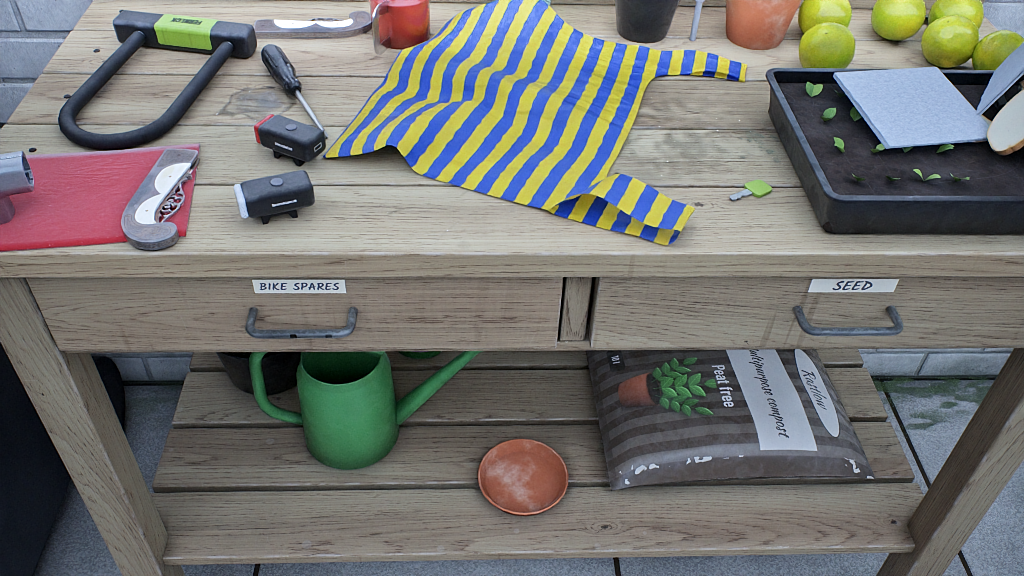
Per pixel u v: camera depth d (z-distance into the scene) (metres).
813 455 1.339
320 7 1.205
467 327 0.920
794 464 1.340
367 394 1.275
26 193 0.874
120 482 1.096
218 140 0.959
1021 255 0.862
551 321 0.919
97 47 1.102
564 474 1.353
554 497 1.337
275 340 0.923
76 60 1.076
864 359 1.803
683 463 1.324
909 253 0.855
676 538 1.296
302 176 0.850
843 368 1.559
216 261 0.827
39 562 1.473
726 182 0.932
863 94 0.944
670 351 1.463
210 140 0.958
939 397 1.810
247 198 0.824
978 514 1.215
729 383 1.404
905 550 1.308
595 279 0.922
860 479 1.391
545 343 0.941
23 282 0.863
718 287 0.895
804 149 0.883
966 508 1.203
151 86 1.038
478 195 0.901
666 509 1.332
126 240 0.826
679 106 1.044
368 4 1.217
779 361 1.458
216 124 0.984
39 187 0.882
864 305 0.921
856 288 0.902
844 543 1.299
